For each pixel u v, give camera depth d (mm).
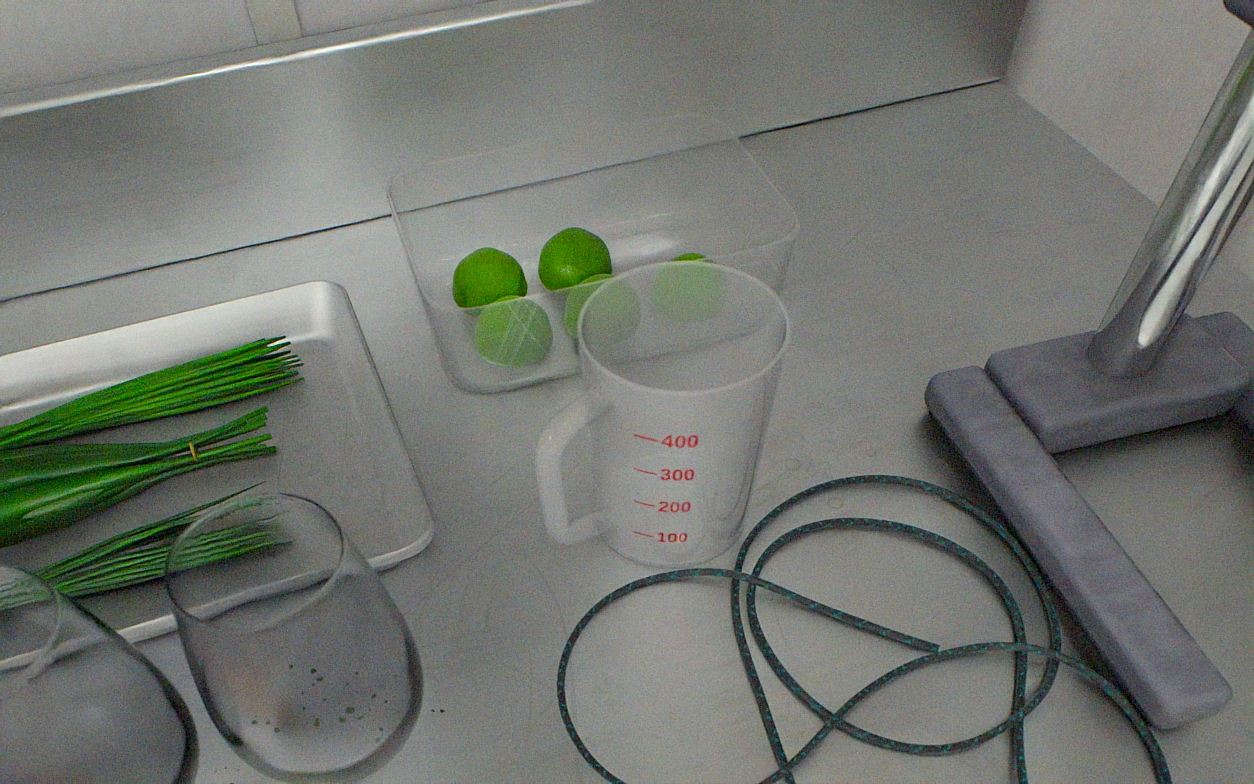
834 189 609
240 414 512
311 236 603
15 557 461
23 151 517
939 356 516
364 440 496
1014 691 398
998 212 588
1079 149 623
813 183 614
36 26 493
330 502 473
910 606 424
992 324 529
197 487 483
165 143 536
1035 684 399
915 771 379
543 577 442
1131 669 381
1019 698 391
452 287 550
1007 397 465
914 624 419
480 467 484
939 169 617
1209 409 464
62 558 460
